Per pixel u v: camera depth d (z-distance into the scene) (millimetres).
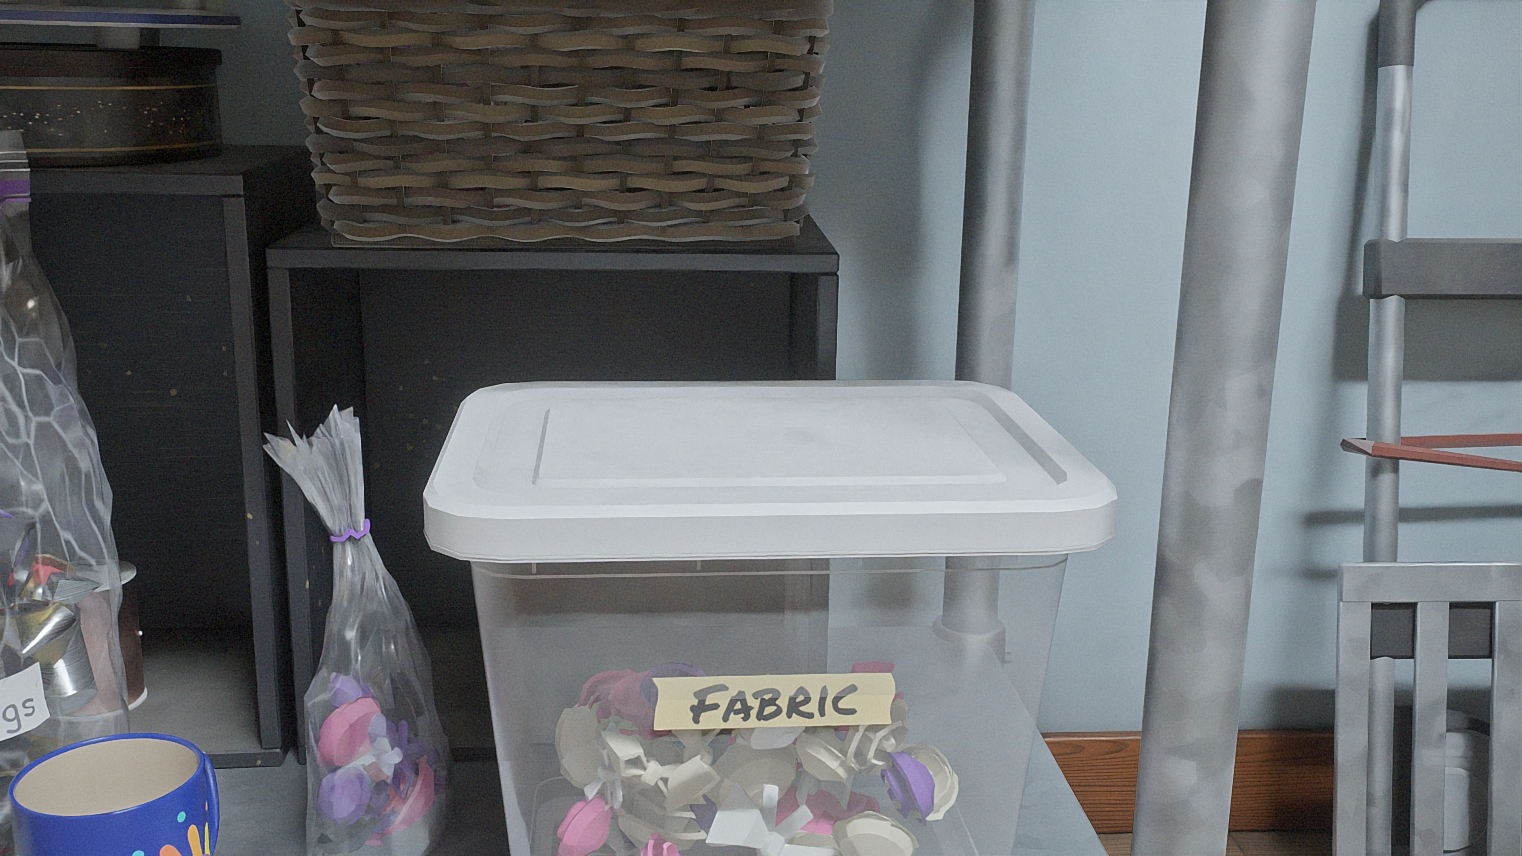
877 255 1153
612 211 843
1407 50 1107
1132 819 1279
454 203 827
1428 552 1252
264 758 909
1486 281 1122
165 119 858
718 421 766
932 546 635
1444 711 1132
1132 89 1136
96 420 1041
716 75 824
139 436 1047
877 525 631
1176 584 645
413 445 1056
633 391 825
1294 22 581
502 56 806
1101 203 1157
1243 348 612
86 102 824
